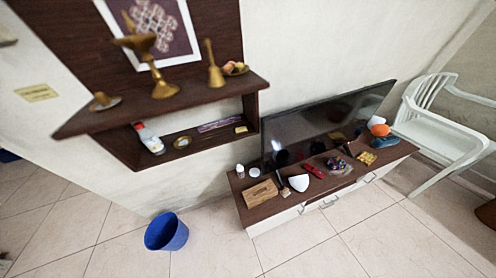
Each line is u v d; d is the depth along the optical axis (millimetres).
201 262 943
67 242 1116
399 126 1143
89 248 1070
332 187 772
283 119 550
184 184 941
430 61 1002
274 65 611
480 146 737
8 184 1645
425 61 981
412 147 917
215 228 1086
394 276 810
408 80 1065
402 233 951
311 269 865
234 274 883
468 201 1053
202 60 493
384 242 926
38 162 535
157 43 422
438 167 1276
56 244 1114
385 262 856
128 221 1191
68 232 1173
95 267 979
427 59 974
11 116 424
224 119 659
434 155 938
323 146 828
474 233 915
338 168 822
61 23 339
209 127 632
